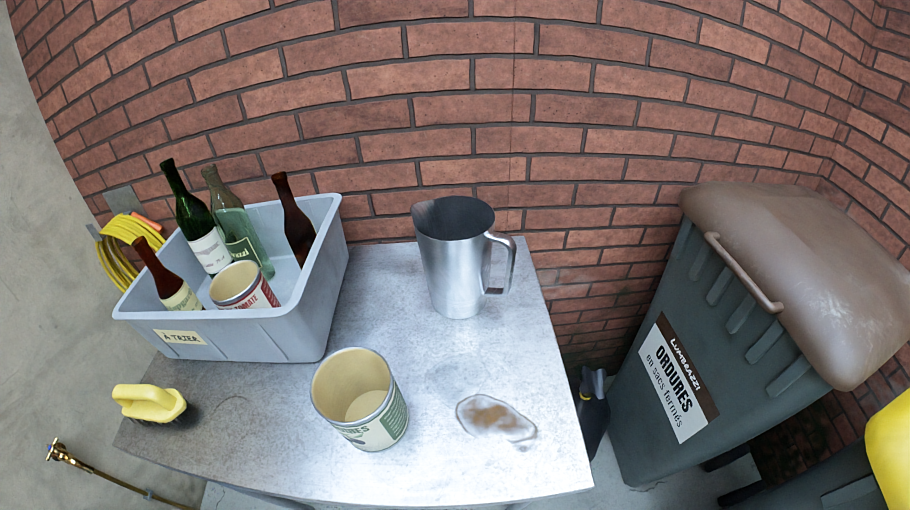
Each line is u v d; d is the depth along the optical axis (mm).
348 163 597
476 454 365
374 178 625
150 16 326
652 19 432
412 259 666
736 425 443
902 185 368
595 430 838
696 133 583
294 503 768
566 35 462
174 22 351
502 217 711
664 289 703
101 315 588
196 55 404
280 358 452
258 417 388
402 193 654
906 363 346
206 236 514
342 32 435
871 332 232
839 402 556
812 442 626
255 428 374
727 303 487
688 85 512
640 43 464
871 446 164
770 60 451
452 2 421
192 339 401
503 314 547
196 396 399
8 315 276
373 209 673
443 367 469
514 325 528
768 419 375
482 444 376
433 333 519
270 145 550
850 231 402
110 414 547
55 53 275
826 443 567
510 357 480
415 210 491
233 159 556
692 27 433
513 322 533
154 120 461
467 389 440
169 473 710
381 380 410
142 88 410
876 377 439
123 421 332
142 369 723
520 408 414
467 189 658
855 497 160
